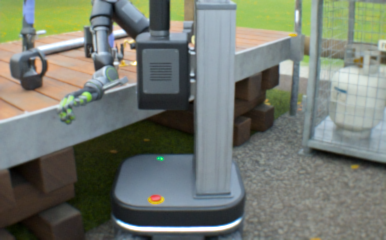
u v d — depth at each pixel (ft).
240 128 6.789
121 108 4.343
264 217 4.623
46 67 4.171
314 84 6.120
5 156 3.216
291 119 8.079
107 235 4.250
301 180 5.513
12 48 6.584
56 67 5.221
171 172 4.336
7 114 3.356
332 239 4.007
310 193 5.116
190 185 4.039
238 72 6.260
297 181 5.494
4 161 3.207
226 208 3.604
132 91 4.457
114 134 7.409
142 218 3.595
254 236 4.230
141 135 7.348
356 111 5.900
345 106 5.800
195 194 3.810
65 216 3.917
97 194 5.203
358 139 6.074
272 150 6.639
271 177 5.680
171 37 3.876
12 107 3.554
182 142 7.051
